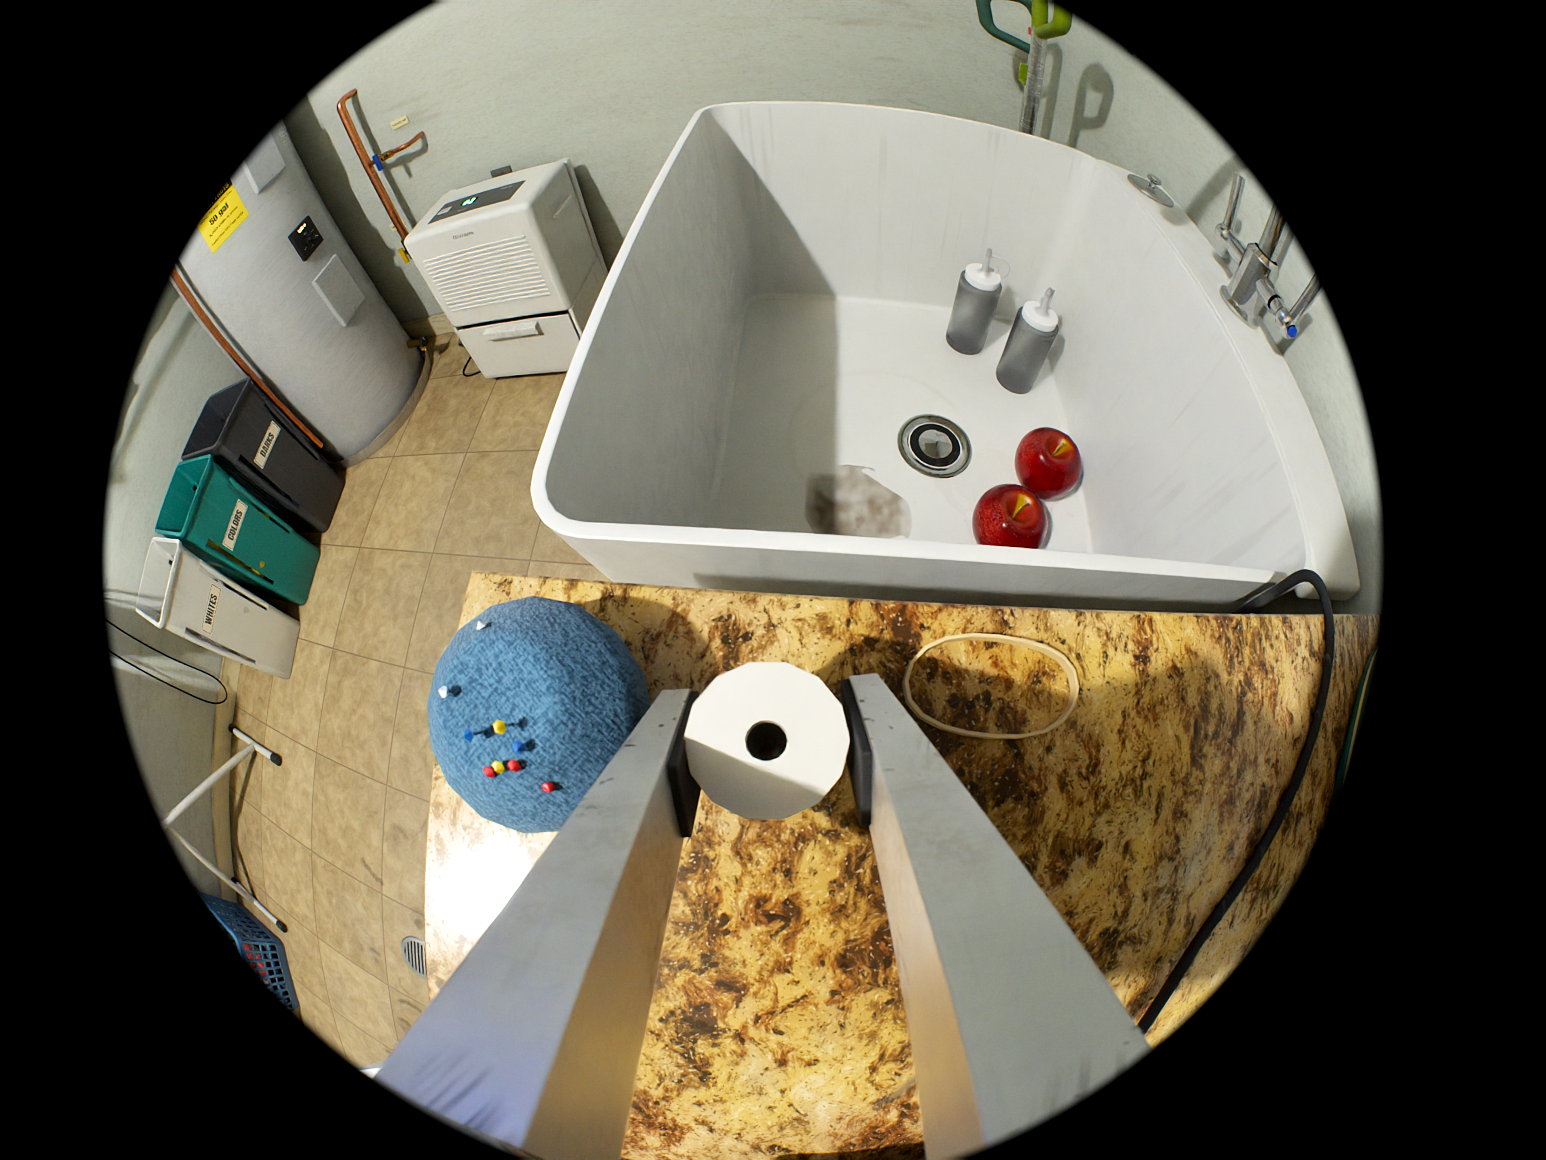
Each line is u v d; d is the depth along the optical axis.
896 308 0.694
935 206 0.541
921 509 0.569
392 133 0.804
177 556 0.692
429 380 1.511
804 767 0.096
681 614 0.156
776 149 0.503
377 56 0.516
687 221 0.441
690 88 0.828
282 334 0.908
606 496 0.328
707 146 0.478
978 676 0.141
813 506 0.581
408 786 1.013
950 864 0.054
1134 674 0.134
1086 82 0.454
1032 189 0.475
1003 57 0.600
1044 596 0.254
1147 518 0.419
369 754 1.047
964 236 0.572
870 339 0.671
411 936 0.855
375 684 1.118
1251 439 0.256
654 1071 0.100
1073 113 0.557
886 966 0.111
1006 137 0.418
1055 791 0.125
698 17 0.635
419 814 0.986
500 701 0.111
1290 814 0.097
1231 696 0.124
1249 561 0.264
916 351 0.658
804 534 0.228
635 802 0.076
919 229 0.579
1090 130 0.529
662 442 0.426
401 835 0.965
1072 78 0.491
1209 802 0.112
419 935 0.859
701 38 0.693
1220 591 0.216
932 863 0.055
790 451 0.610
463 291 1.077
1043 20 0.282
